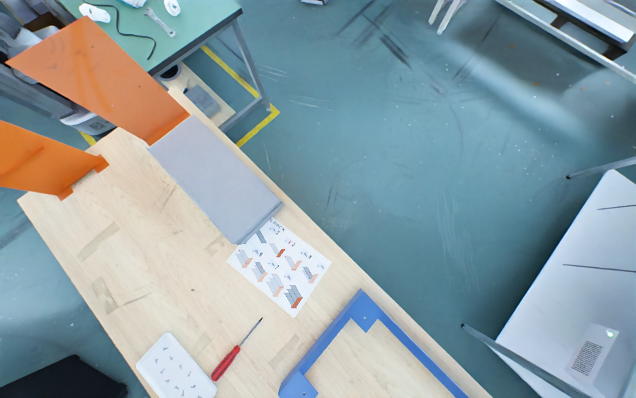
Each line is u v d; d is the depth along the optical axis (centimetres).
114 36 92.0
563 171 160.9
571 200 155.0
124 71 59.9
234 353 59.8
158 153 68.1
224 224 62.3
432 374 60.6
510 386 124.8
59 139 163.9
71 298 134.8
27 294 135.1
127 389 122.6
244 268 67.6
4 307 133.1
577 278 119.5
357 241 145.8
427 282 139.3
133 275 66.8
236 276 67.0
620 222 128.1
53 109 134.8
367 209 151.7
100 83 57.9
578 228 126.9
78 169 72.5
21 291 135.6
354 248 144.6
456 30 197.0
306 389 55.6
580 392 72.3
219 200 64.2
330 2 204.8
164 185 74.6
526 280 140.2
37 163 63.0
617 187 134.0
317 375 60.3
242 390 59.2
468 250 144.9
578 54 190.9
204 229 70.7
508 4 184.8
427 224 149.3
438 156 163.2
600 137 168.9
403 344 62.5
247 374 60.2
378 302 65.4
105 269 67.2
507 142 166.9
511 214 151.8
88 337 129.2
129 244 69.2
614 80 183.7
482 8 204.7
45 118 168.6
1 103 171.8
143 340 62.1
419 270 141.2
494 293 138.0
